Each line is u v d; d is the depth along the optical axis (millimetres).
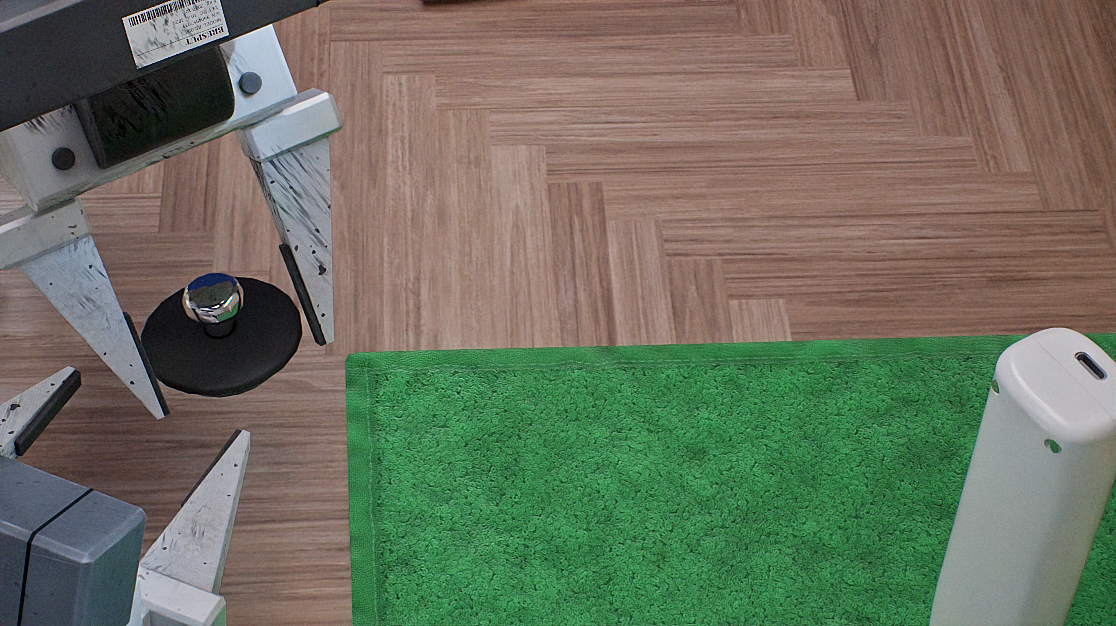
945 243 778
